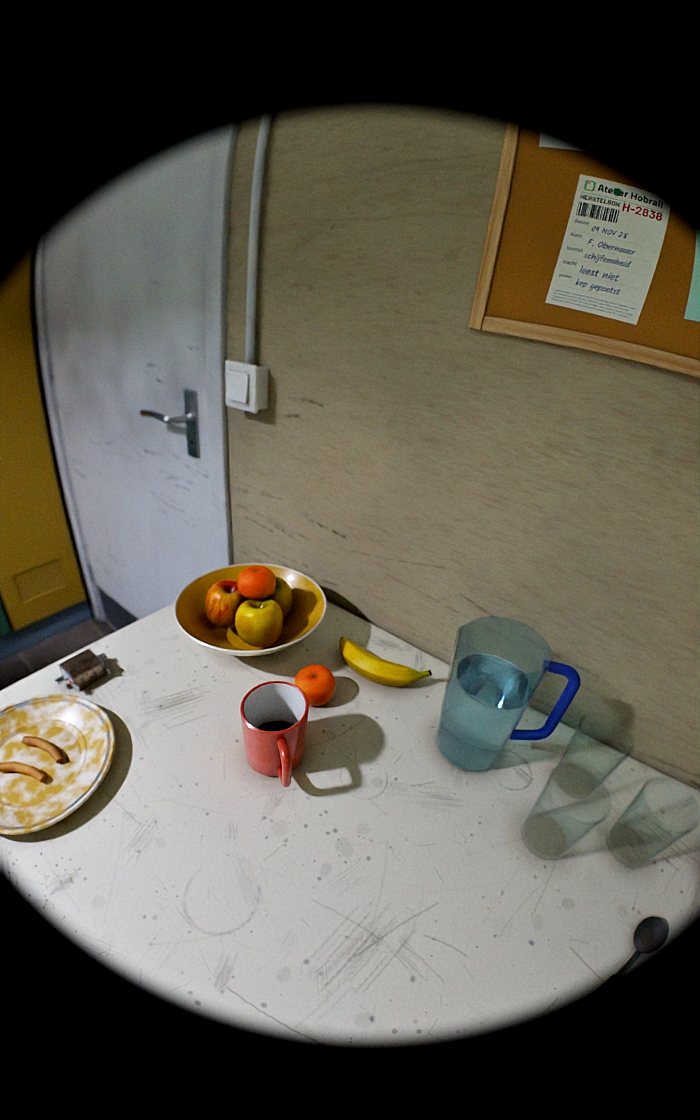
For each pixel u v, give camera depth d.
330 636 0.757
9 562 1.350
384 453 0.656
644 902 0.414
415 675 0.661
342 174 0.511
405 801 0.508
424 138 0.437
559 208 0.396
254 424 0.789
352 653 0.682
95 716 0.525
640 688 0.568
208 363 0.779
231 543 0.976
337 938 0.369
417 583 0.719
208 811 0.462
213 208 0.629
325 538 0.801
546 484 0.539
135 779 0.478
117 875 0.382
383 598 0.777
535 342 0.479
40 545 1.428
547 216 0.406
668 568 0.491
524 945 0.376
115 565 1.439
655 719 0.570
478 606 0.669
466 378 0.542
